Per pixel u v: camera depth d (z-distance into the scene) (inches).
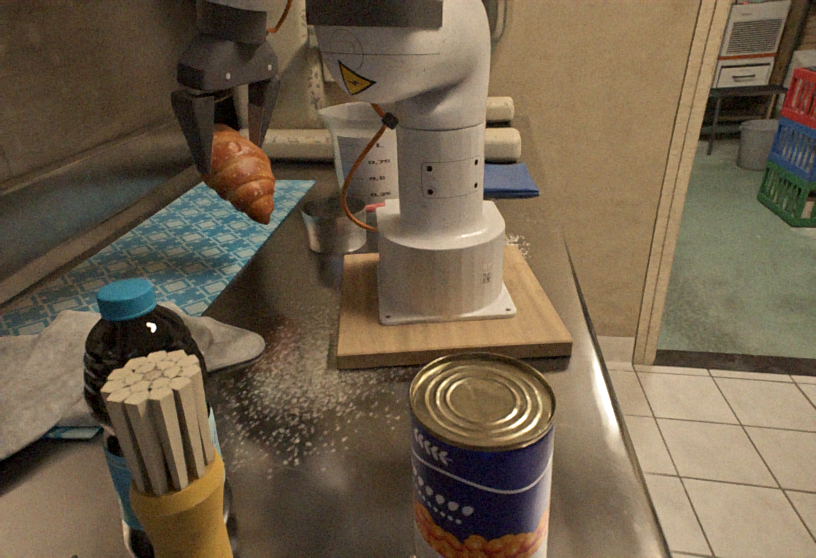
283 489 15.49
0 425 17.10
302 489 15.46
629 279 72.87
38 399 17.64
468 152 19.69
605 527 14.26
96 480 16.20
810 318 87.37
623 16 60.53
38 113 28.96
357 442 16.89
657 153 65.90
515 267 25.17
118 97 34.68
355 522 14.49
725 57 171.14
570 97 64.30
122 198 33.55
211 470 9.16
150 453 8.37
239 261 27.98
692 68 61.67
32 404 17.51
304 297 24.78
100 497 15.67
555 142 66.56
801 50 161.08
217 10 22.02
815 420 68.61
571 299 23.93
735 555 53.64
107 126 33.71
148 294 11.73
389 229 21.76
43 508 15.52
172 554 9.32
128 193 34.08
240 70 23.36
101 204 31.84
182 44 41.68
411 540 14.01
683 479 60.79
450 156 19.48
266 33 25.43
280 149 43.15
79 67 31.66
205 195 36.98
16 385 19.37
